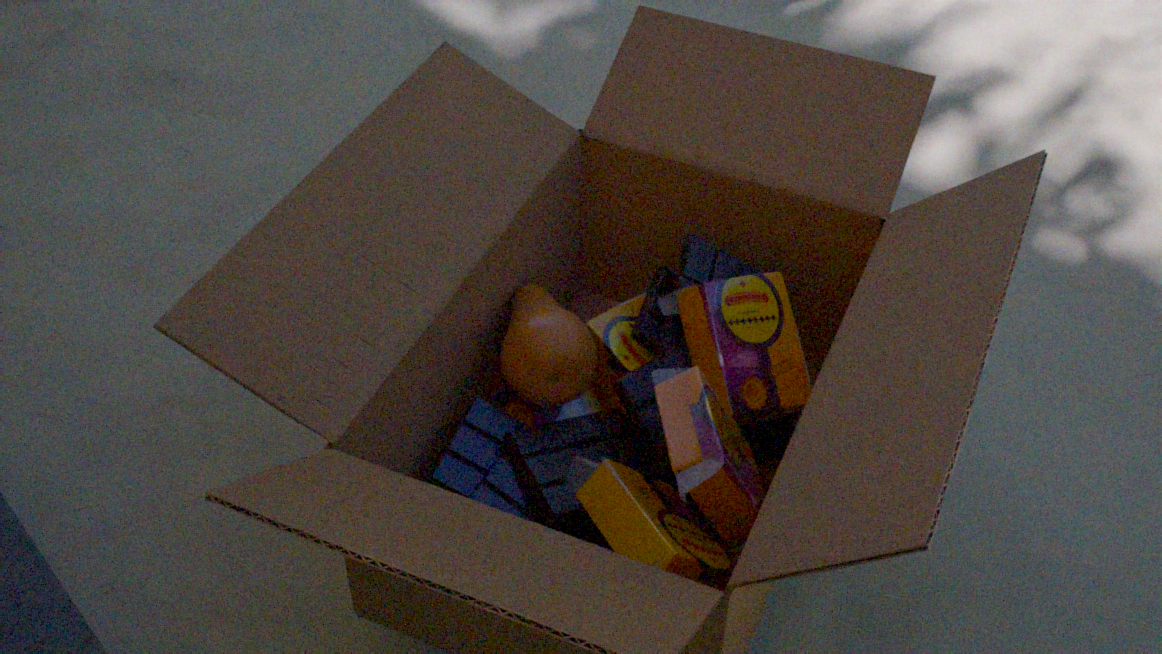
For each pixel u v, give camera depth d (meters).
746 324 0.873
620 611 0.605
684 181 0.963
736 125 0.955
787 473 0.716
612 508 0.791
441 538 0.637
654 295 0.911
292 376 0.748
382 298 0.807
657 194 0.982
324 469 0.692
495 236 0.876
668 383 0.806
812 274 0.970
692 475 0.764
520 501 0.838
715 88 0.971
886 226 0.890
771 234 0.962
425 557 0.609
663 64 0.986
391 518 0.646
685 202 0.976
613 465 0.812
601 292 1.073
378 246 0.829
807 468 0.706
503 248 0.893
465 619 0.789
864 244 0.934
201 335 0.739
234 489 0.630
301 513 0.623
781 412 0.887
